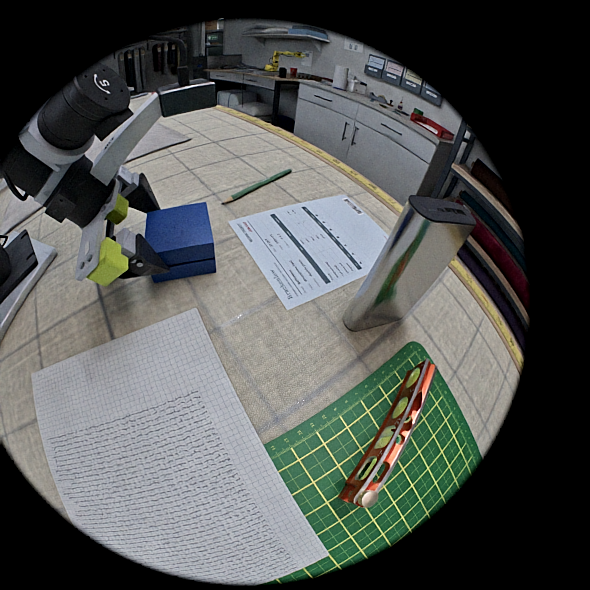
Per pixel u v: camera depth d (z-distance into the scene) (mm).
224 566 116
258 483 165
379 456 151
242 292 267
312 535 135
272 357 230
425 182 1236
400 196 1417
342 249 307
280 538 135
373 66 1160
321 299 266
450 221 122
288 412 203
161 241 241
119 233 189
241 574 111
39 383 195
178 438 186
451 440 171
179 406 202
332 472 169
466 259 1224
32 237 321
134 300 258
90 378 207
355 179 418
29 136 83
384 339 242
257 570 114
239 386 215
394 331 247
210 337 239
